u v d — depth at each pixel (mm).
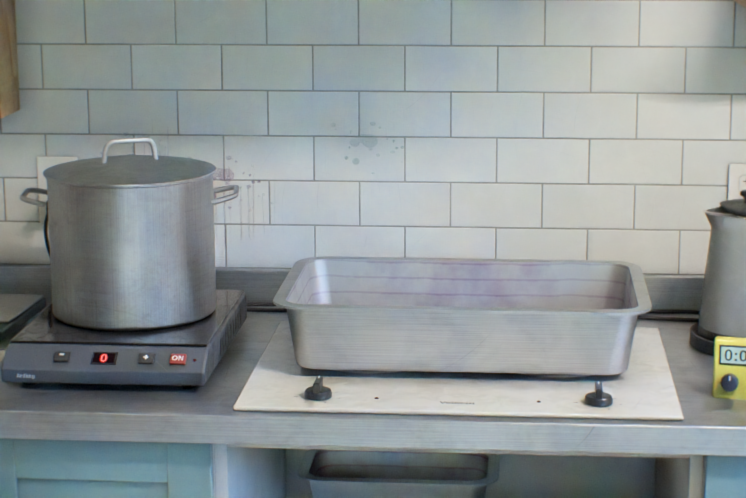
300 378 2440
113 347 2418
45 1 2817
